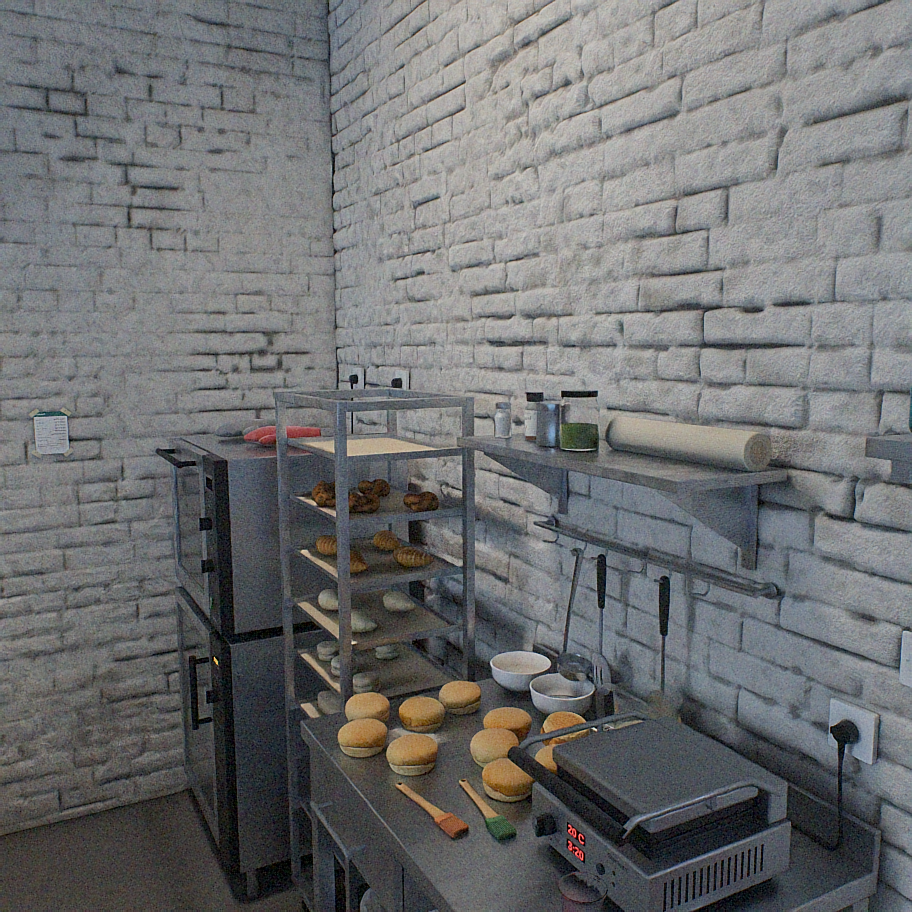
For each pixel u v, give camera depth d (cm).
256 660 259.7
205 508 261.7
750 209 154.8
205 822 315.4
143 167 305.0
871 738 138.5
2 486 295.2
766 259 153.0
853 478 140.9
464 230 247.9
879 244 133.7
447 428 266.1
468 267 248.3
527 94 213.7
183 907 267.9
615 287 190.1
